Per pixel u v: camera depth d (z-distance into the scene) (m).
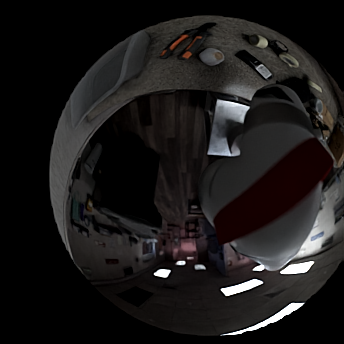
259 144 0.053
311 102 0.113
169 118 1.048
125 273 0.957
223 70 0.132
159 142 1.319
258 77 0.133
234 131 0.433
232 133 0.445
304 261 0.988
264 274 1.859
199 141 1.383
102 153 1.169
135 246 2.356
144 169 1.150
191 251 8.795
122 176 0.825
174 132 1.223
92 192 0.957
